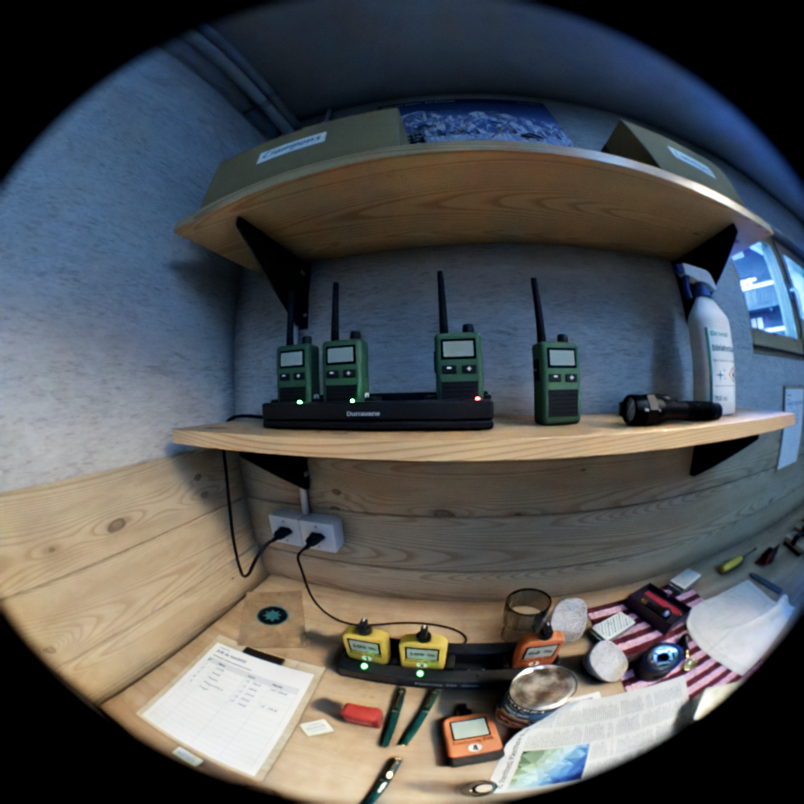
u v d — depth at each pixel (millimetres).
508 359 470
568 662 247
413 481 505
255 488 576
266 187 268
